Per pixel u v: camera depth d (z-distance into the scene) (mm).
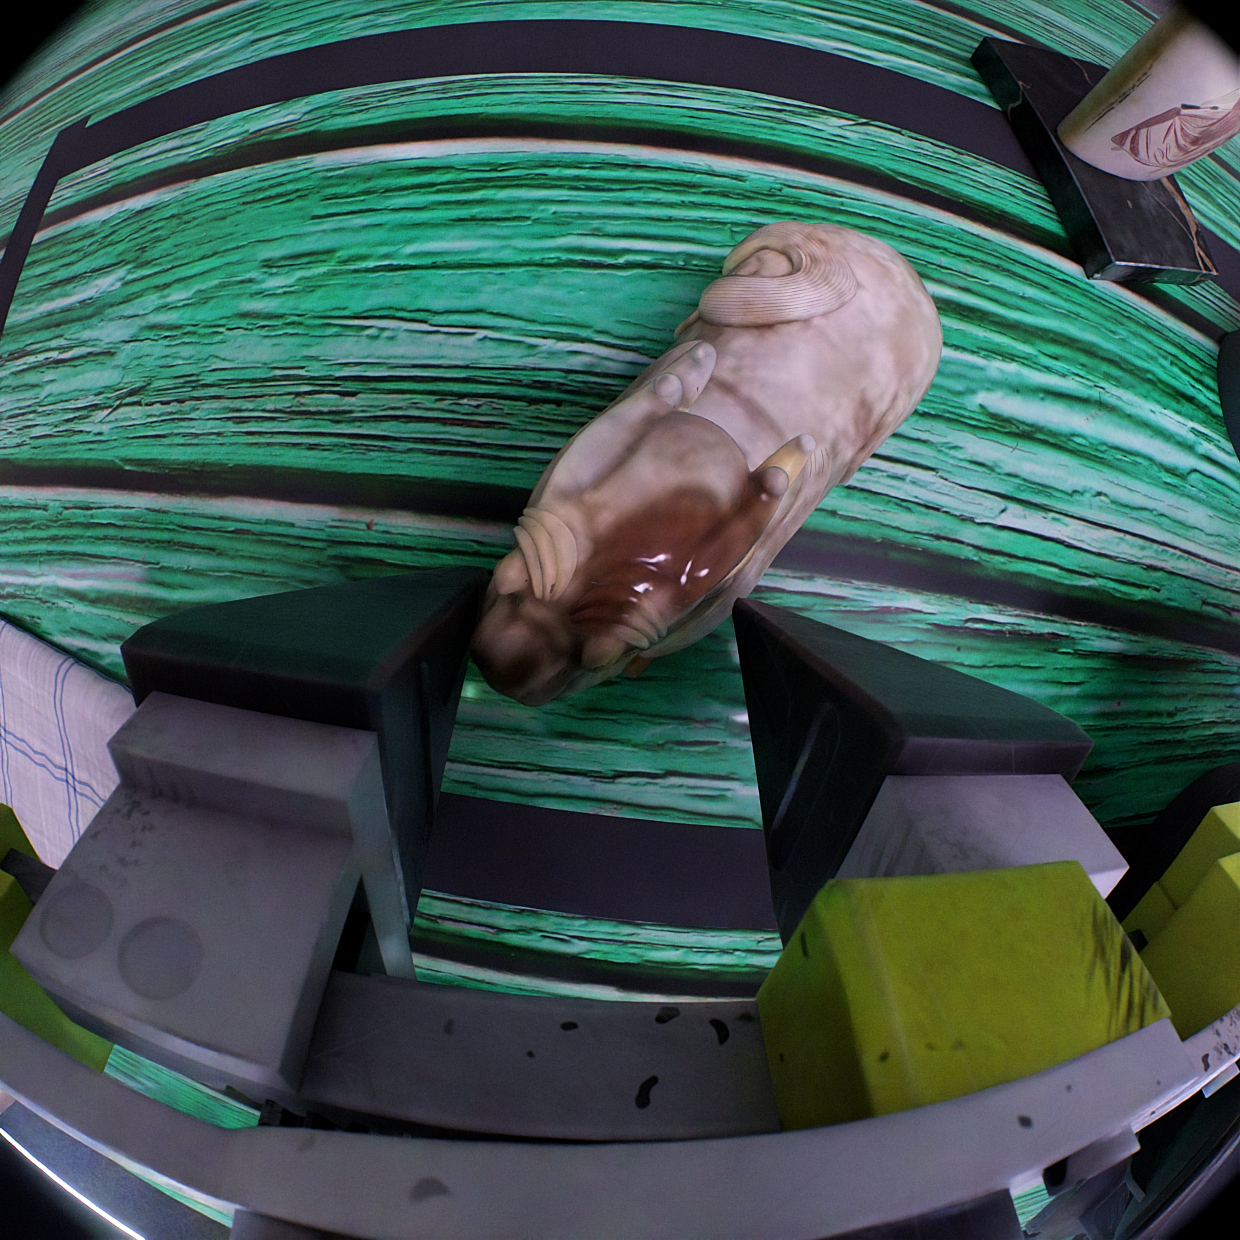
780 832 74
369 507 162
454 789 168
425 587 80
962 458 161
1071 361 158
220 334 158
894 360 108
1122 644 164
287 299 158
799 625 89
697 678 165
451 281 158
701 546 78
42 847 163
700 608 116
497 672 77
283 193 155
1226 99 68
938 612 164
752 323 107
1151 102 90
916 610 164
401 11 148
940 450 160
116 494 162
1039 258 155
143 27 142
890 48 149
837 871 57
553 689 80
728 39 150
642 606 75
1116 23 140
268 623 53
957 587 163
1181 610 163
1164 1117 83
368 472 162
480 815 168
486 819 168
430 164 155
